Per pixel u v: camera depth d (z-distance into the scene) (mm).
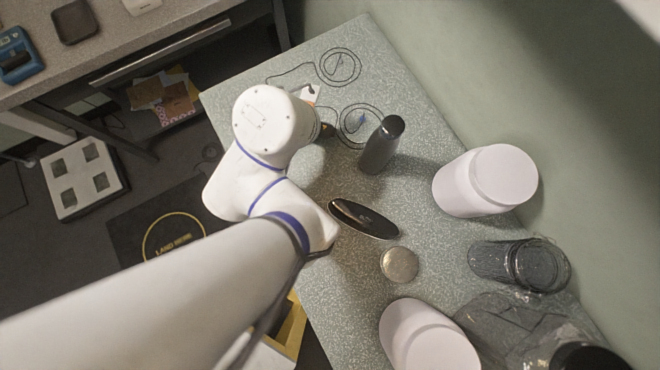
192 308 157
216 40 1632
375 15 748
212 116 710
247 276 208
